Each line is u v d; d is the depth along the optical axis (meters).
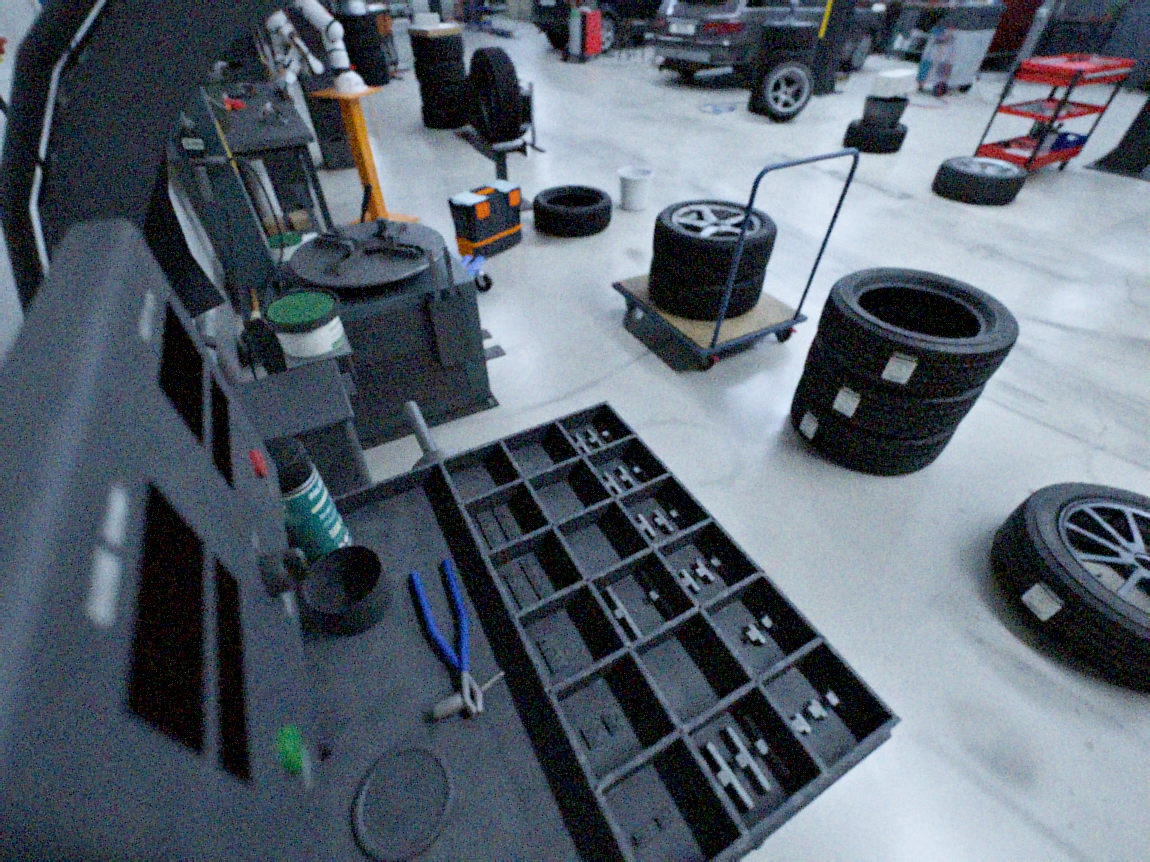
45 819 0.141
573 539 0.791
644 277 3.018
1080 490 1.722
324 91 3.469
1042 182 4.792
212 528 0.332
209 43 0.460
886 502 1.981
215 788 0.226
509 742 0.586
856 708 0.611
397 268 1.897
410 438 2.256
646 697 0.618
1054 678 1.495
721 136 6.079
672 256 2.504
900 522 1.910
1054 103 4.931
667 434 2.269
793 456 2.166
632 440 0.907
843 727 0.596
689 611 0.661
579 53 10.391
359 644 0.671
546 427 0.934
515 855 0.512
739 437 2.253
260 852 0.244
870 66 9.973
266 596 0.389
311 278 1.840
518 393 2.488
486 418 2.353
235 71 4.280
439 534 0.799
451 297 1.967
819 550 1.821
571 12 9.942
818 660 0.651
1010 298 3.163
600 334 2.877
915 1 10.374
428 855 0.512
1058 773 1.321
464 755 0.577
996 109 4.670
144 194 0.500
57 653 0.164
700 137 6.048
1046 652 1.551
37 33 0.396
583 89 8.315
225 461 0.408
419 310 1.982
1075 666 1.520
